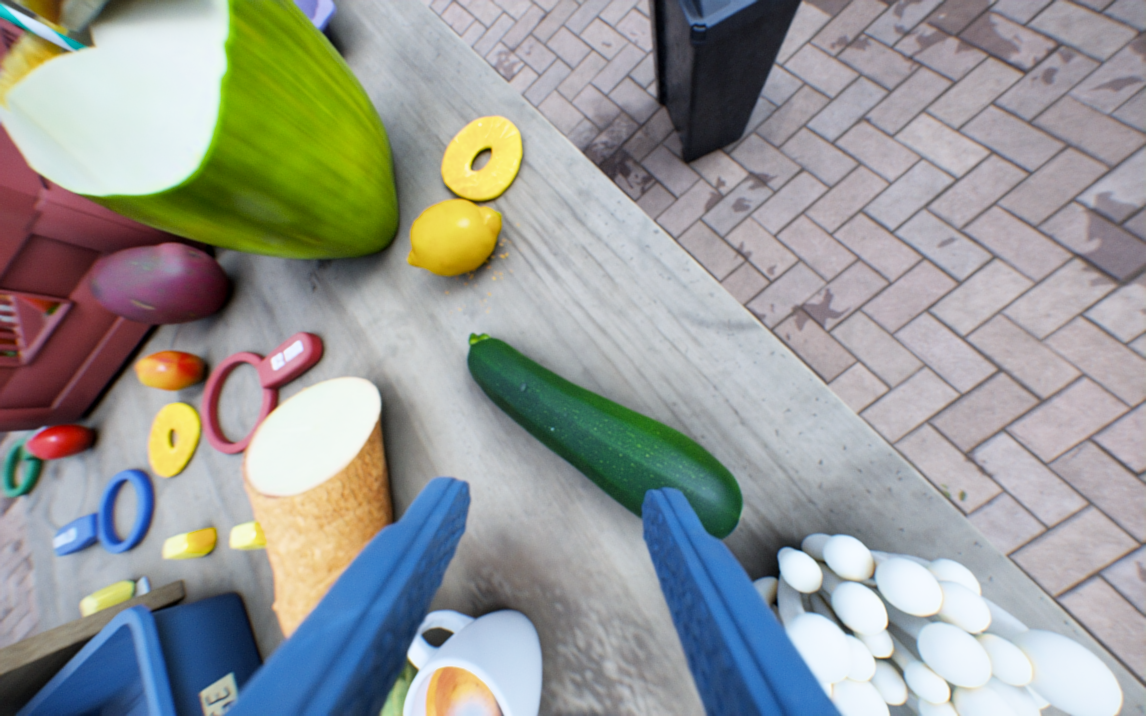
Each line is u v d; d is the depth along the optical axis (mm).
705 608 55
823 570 134
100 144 144
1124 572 667
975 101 851
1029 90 821
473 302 237
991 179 818
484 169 243
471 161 251
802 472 166
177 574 288
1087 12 809
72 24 127
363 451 195
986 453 752
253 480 174
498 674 144
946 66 879
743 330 183
